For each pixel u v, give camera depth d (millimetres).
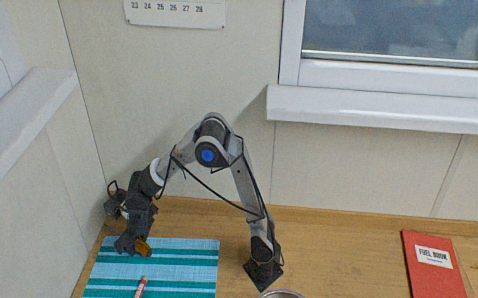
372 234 1066
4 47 627
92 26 816
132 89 898
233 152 733
